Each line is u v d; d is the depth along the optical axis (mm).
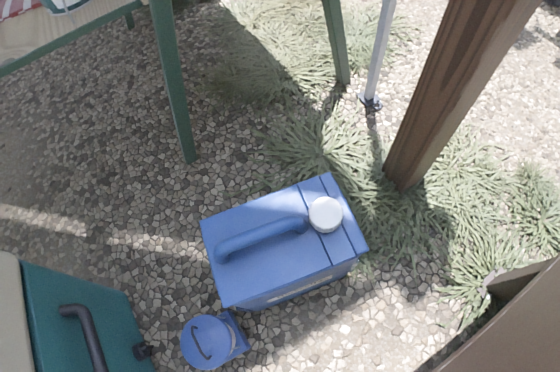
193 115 957
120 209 822
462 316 640
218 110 958
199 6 1260
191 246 761
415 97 534
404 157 674
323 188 538
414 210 763
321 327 654
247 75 986
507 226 724
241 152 853
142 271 738
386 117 903
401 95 940
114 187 856
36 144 960
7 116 1048
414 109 555
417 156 625
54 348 374
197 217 797
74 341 422
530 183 752
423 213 739
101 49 1185
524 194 757
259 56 1041
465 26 359
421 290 676
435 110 504
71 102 1045
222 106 964
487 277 662
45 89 1102
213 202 813
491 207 750
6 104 1085
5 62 419
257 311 682
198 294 706
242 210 529
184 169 866
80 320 432
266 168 850
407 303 664
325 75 981
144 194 838
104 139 943
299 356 629
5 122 1031
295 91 941
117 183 862
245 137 902
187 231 780
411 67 996
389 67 1001
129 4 463
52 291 435
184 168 868
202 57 1086
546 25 1091
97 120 987
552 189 736
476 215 724
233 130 917
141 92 1028
